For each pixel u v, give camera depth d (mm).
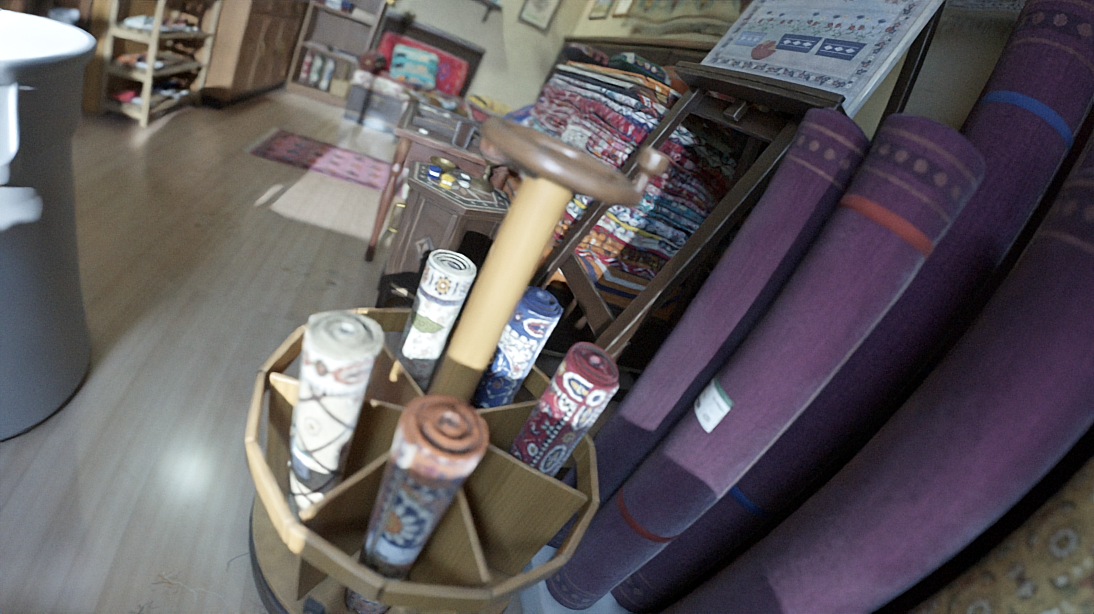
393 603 380
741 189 756
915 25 534
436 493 369
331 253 1566
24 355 469
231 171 1717
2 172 317
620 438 697
